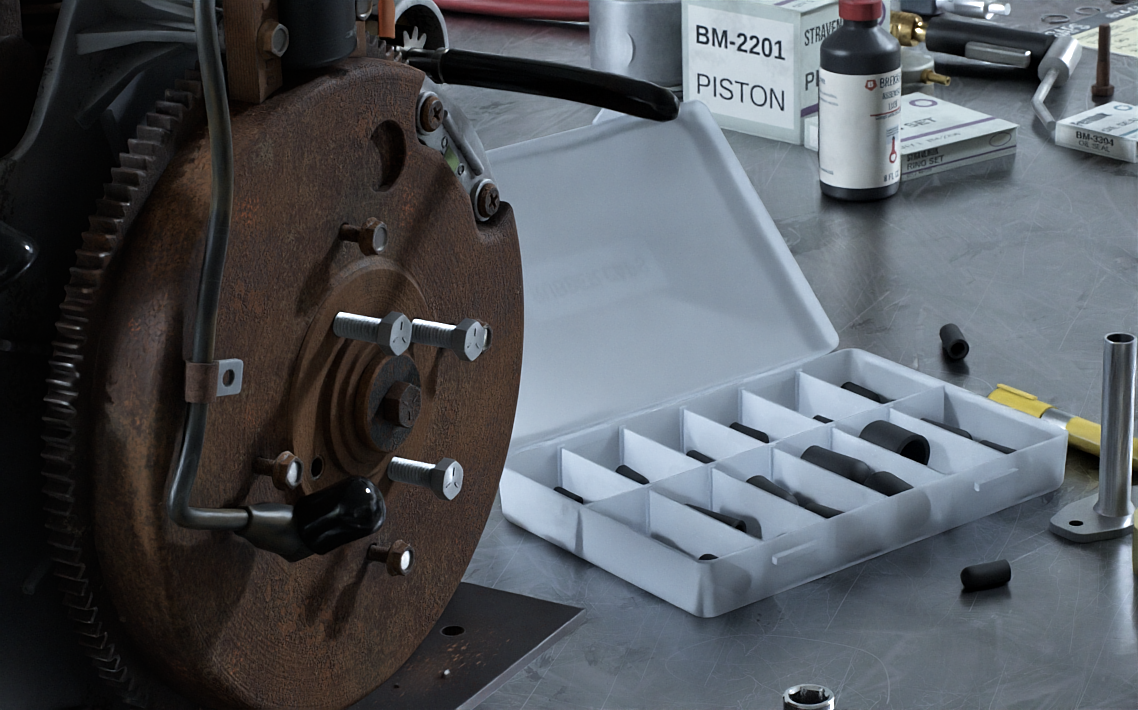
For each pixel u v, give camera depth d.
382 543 1.256
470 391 1.298
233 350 1.144
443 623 1.377
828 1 2.151
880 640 1.440
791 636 1.447
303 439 1.186
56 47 1.152
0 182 1.133
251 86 1.155
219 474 1.148
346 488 1.148
